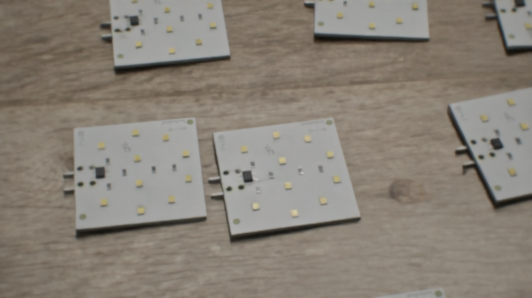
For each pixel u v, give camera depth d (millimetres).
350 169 404
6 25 461
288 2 462
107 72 441
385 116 420
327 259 380
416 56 439
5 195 404
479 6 455
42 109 430
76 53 449
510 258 377
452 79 430
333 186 396
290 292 372
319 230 388
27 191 405
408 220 389
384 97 426
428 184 398
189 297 373
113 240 389
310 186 396
